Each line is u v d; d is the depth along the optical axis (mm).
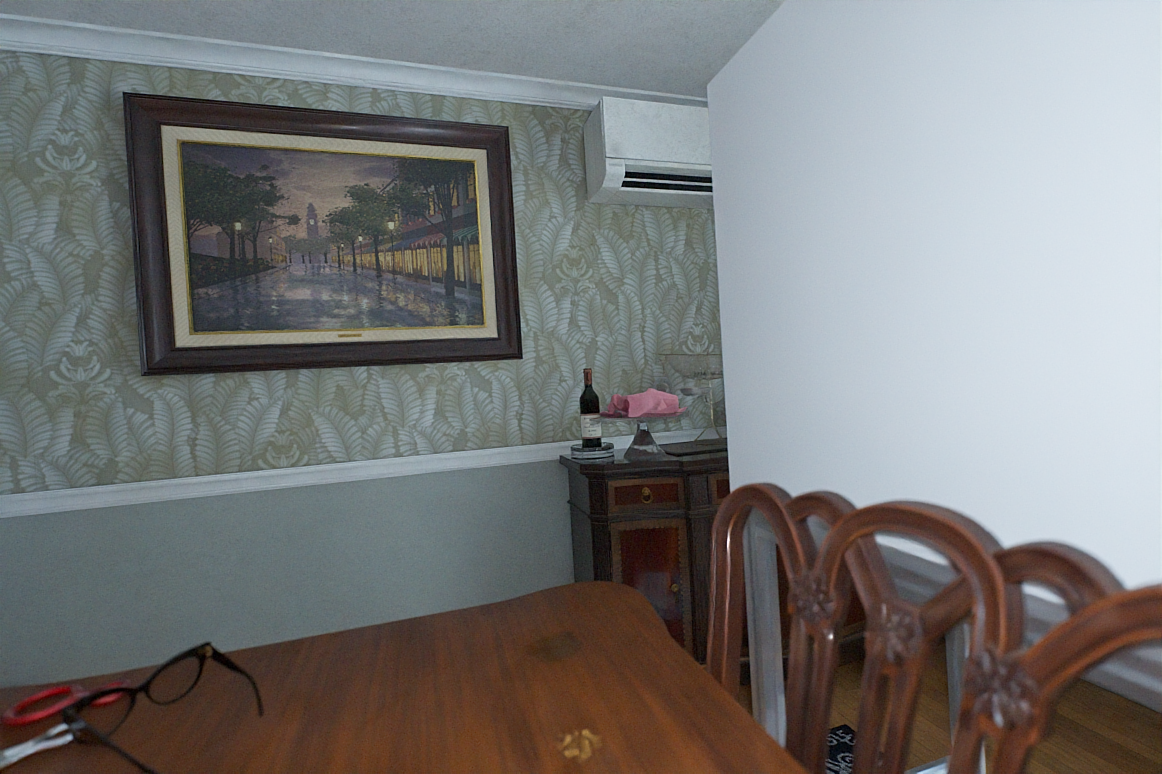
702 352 2195
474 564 1904
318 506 1752
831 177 757
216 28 1572
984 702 425
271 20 1552
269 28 1585
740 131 957
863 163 702
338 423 1773
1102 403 470
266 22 1559
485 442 1921
